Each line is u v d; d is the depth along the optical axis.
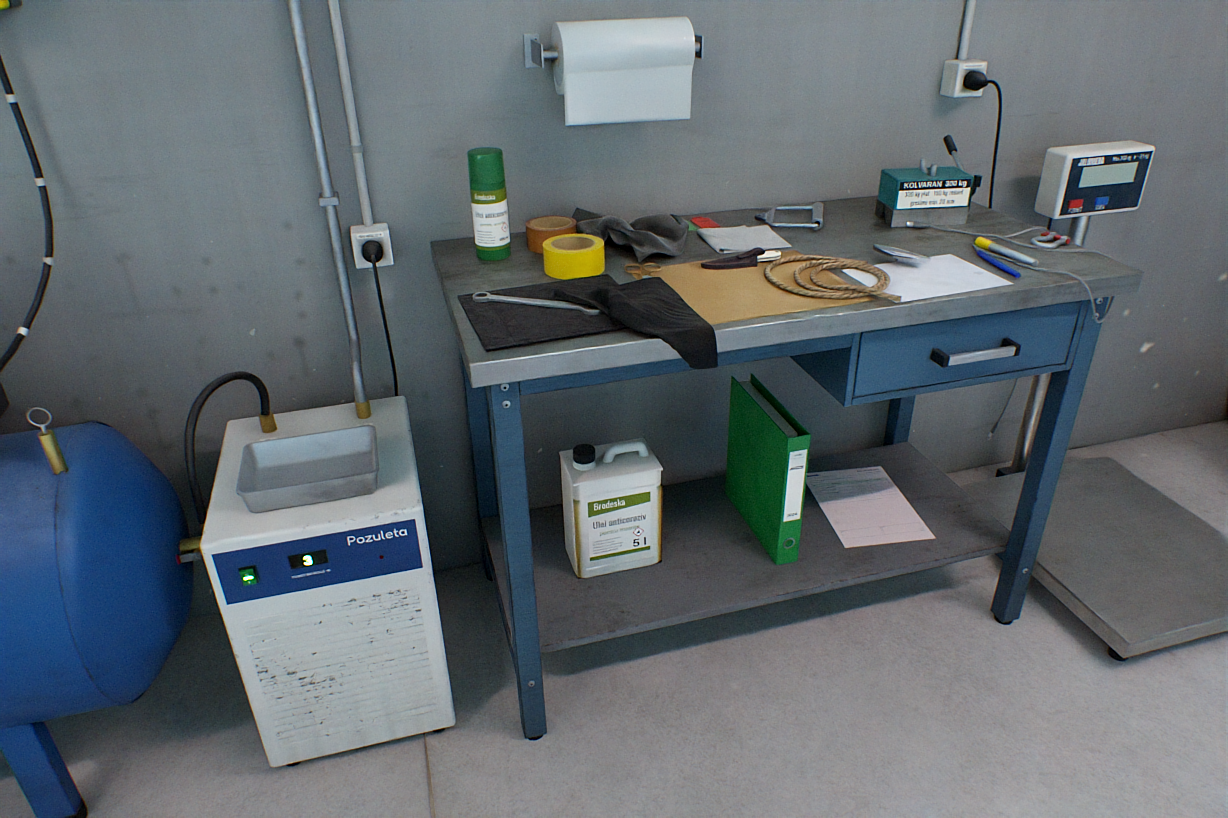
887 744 1.659
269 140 1.576
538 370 1.269
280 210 1.638
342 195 1.657
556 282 1.506
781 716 1.723
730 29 1.714
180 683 1.829
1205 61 2.062
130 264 1.609
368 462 1.544
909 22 1.811
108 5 1.414
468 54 1.602
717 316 1.370
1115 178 1.937
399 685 1.587
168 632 1.477
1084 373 1.629
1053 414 1.675
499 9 1.581
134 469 1.473
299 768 1.636
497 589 1.807
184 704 1.779
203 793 1.591
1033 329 1.541
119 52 1.449
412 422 1.924
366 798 1.576
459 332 1.336
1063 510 2.150
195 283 1.657
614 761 1.637
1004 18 1.866
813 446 2.285
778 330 1.354
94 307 1.626
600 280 1.511
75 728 1.729
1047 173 1.944
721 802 1.555
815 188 1.931
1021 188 2.086
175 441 1.793
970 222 1.781
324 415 1.704
